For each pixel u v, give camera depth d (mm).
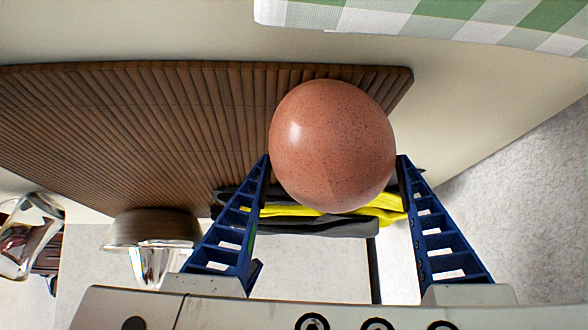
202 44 132
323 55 142
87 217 482
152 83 149
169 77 145
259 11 89
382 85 158
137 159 242
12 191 334
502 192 275
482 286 100
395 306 78
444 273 373
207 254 128
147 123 187
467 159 281
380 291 601
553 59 144
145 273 389
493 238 286
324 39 132
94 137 202
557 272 212
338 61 146
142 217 379
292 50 138
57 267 1657
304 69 144
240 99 166
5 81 137
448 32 98
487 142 245
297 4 86
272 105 173
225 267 591
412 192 137
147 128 193
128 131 196
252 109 176
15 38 118
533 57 144
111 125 187
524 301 243
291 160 127
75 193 329
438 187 389
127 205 387
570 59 144
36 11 107
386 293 569
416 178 146
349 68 147
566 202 206
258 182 148
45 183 292
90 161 242
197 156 240
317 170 124
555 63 147
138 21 118
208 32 126
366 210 354
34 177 274
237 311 79
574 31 95
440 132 225
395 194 320
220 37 129
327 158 121
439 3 85
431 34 99
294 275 594
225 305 80
